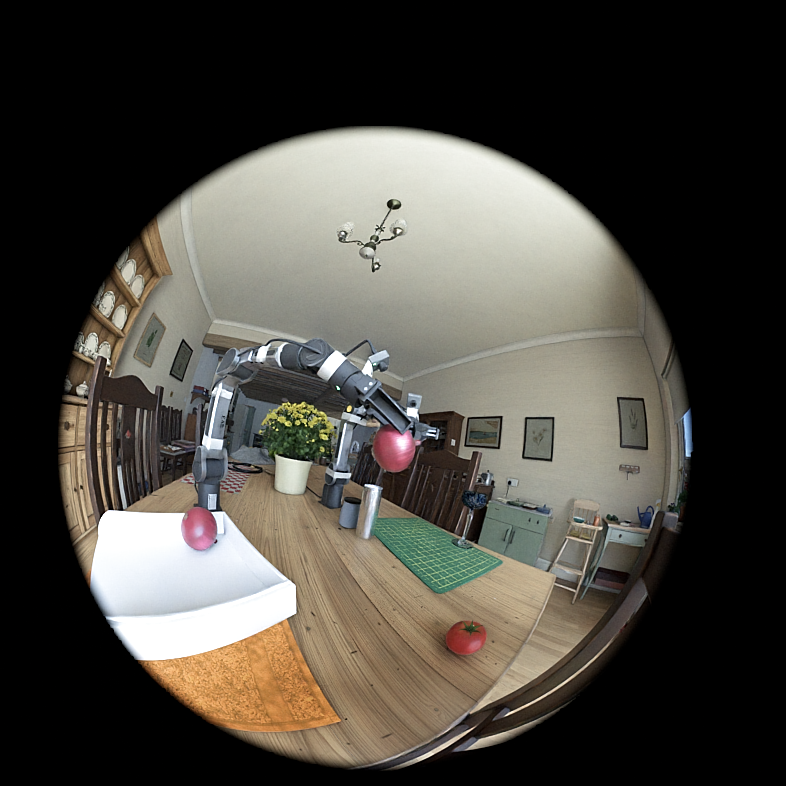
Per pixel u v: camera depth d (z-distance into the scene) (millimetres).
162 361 1237
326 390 5267
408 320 2357
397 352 3369
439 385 3467
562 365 1446
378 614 226
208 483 351
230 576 193
